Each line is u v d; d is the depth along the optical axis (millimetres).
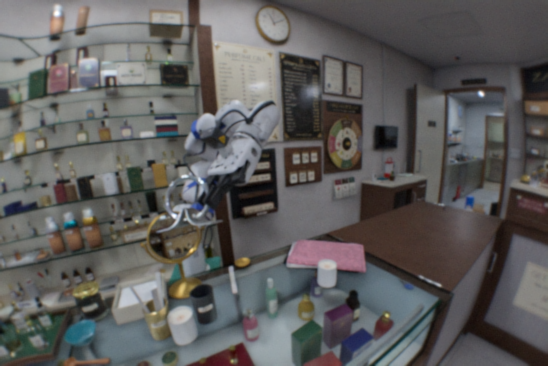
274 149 1767
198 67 1149
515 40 1246
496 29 1177
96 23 971
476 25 1262
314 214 2159
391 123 2530
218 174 440
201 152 815
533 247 773
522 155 2000
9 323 381
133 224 1357
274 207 1811
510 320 875
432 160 2892
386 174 2454
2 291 919
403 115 2639
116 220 1196
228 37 1408
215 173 433
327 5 1540
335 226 2357
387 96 2401
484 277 1041
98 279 1256
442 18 1421
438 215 1106
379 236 912
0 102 660
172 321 430
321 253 758
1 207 887
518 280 859
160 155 1362
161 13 990
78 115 1070
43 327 411
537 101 1554
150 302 458
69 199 1132
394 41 2133
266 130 483
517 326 817
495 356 877
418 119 2554
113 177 1068
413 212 1186
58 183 998
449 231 893
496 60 1863
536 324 711
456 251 719
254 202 1774
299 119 1825
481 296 1057
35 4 735
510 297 900
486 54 1835
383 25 1804
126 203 1312
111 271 1332
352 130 2142
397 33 1933
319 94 1877
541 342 691
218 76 1423
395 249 788
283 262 751
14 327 375
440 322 516
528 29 1114
